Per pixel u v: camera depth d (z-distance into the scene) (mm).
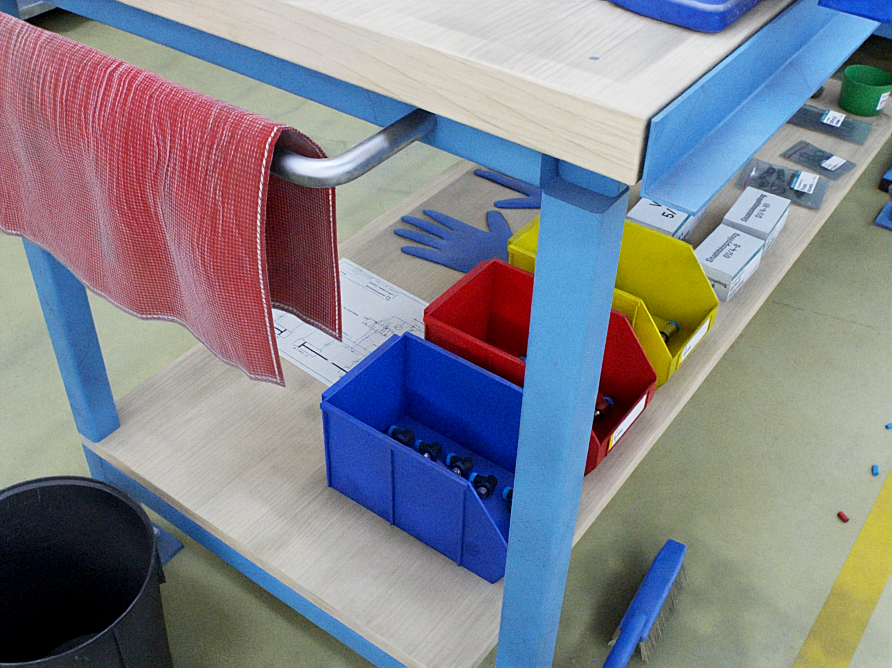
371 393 1124
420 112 581
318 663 1228
